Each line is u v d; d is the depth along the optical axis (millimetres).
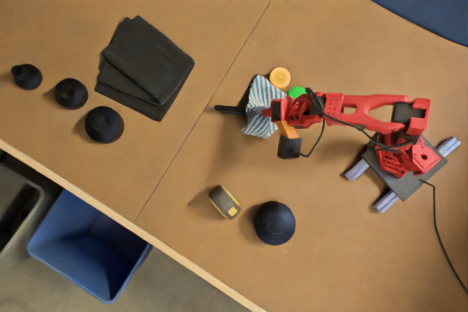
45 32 850
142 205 801
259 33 846
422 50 838
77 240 1453
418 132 561
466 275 779
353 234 790
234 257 786
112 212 801
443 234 789
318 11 851
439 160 781
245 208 798
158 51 822
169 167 811
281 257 785
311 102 652
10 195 1467
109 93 829
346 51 839
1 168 1342
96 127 757
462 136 814
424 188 801
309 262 784
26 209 1584
